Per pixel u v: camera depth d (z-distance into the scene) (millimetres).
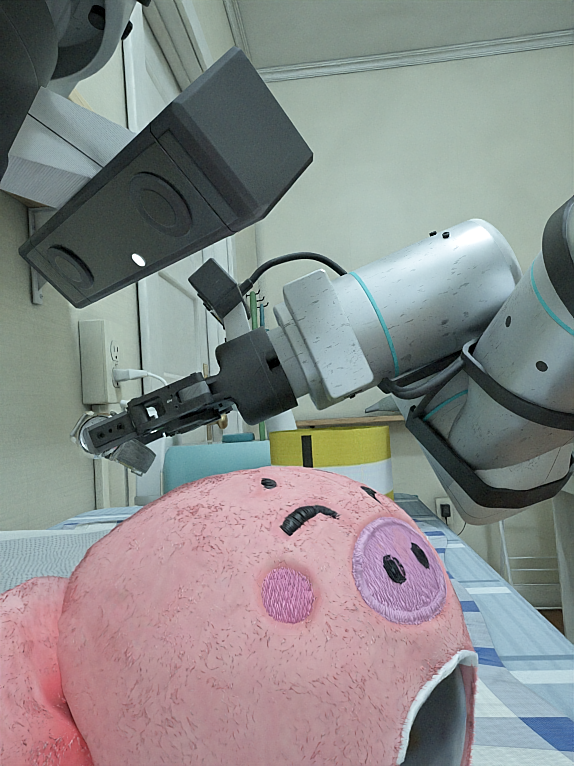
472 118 2831
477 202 2814
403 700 93
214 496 107
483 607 269
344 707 86
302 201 2887
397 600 99
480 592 290
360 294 461
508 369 407
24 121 151
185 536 98
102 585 98
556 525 2070
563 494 2071
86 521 566
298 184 2892
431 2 2507
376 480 429
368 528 108
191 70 1793
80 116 159
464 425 472
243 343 477
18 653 91
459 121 2836
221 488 113
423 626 99
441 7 2542
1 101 137
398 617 97
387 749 88
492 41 2792
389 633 94
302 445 432
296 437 436
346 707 86
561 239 347
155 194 143
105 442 447
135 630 90
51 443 715
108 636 93
